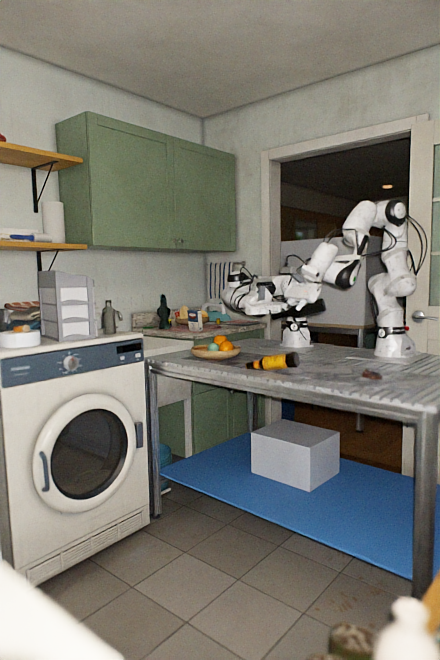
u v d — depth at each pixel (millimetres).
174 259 3409
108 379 2062
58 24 2190
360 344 3555
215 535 2230
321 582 1874
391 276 2086
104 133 2521
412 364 2012
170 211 2917
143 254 3182
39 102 2554
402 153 4686
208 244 3208
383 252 2135
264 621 1669
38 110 2552
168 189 2892
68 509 1895
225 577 1917
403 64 2576
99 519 2071
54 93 2618
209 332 2859
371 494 2116
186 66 2653
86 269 2846
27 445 1789
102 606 1763
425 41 2420
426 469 1421
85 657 419
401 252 2092
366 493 2127
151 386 2306
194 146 3045
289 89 3011
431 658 707
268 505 2034
